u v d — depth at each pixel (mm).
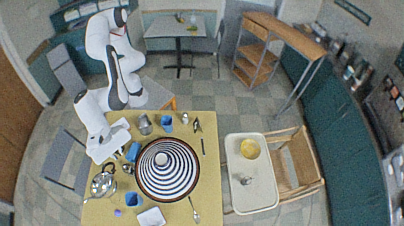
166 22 1808
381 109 656
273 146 1585
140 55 846
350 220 647
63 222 886
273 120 1806
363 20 834
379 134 594
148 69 2334
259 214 1145
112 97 465
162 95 1151
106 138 531
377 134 642
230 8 1929
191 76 2246
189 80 2190
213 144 800
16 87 1093
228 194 1279
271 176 685
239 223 1105
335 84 1159
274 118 1799
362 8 777
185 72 2299
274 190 639
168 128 775
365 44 920
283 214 1118
